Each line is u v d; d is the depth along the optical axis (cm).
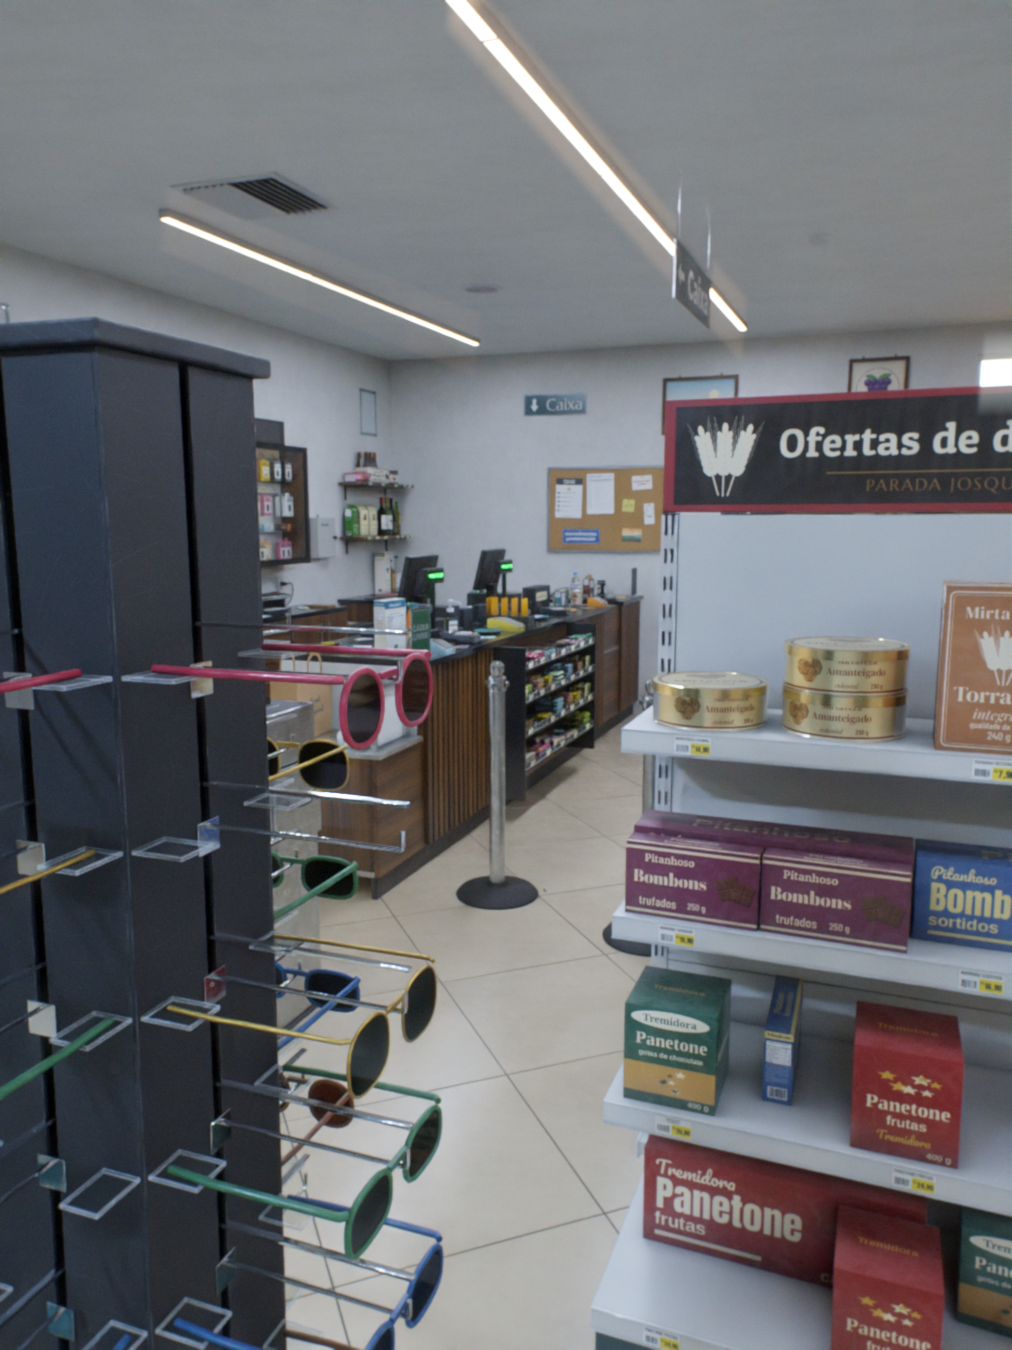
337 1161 245.3
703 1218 177.2
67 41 273.8
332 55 280.1
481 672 488.7
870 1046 152.1
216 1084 77.0
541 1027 308.5
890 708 154.7
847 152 355.1
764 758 157.5
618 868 446.4
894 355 693.0
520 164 365.0
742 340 726.2
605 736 712.4
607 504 776.7
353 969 347.7
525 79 285.4
